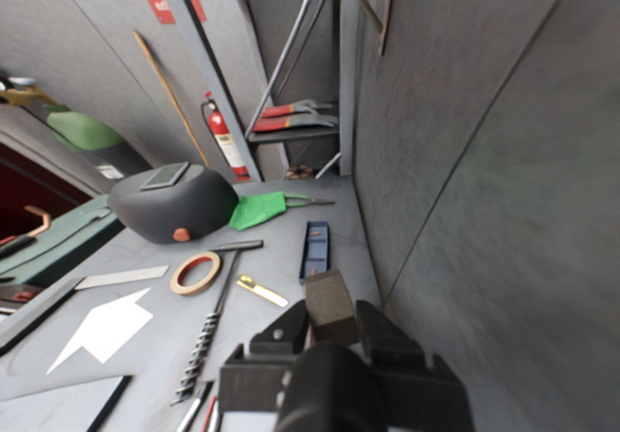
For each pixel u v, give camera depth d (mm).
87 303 406
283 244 453
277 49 874
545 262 94
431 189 177
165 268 440
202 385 272
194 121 1113
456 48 143
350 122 557
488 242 120
